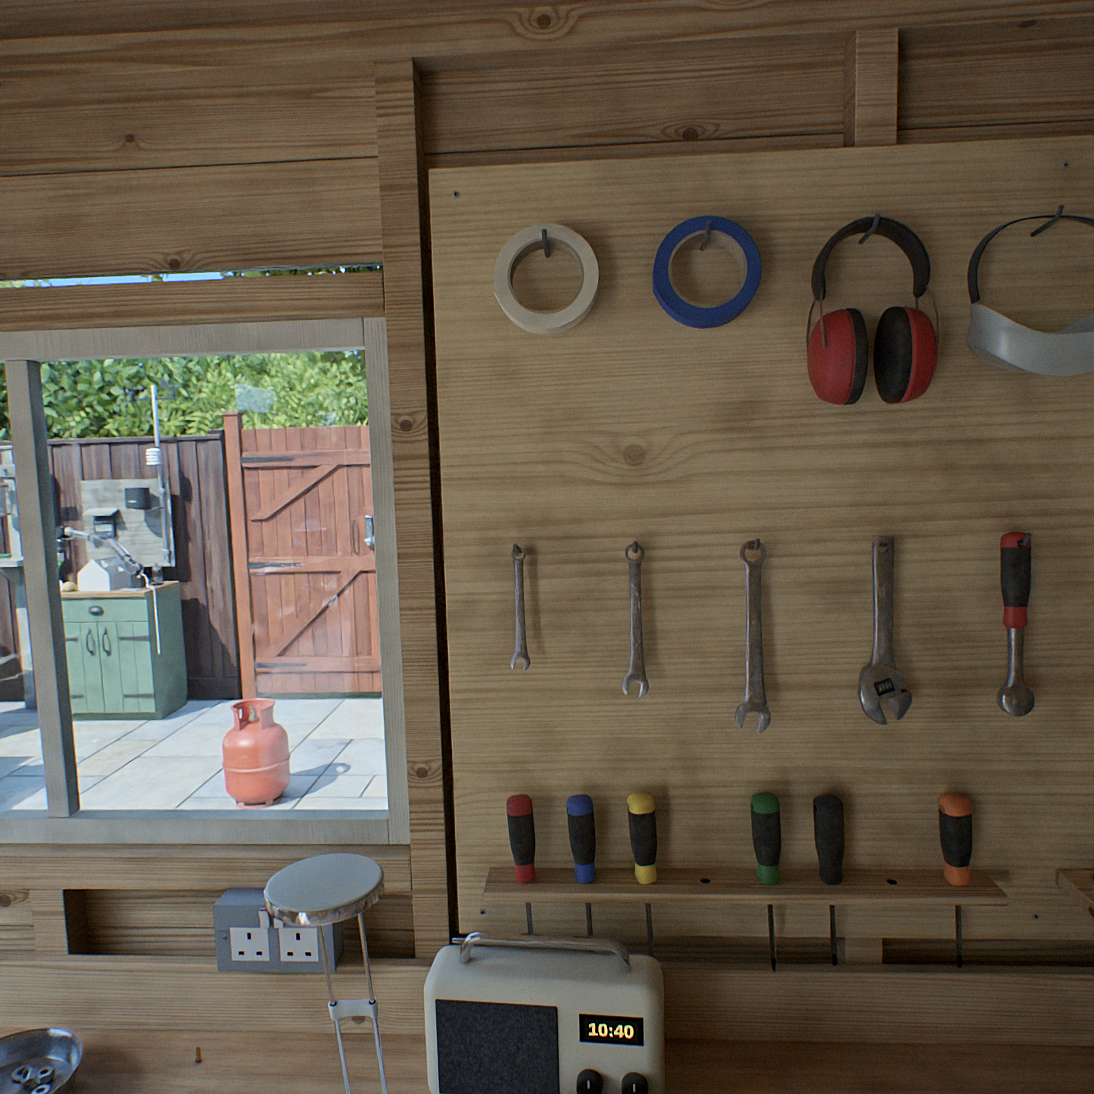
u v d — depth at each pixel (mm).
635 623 946
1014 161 899
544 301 946
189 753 4747
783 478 951
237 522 5623
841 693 974
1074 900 941
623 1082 876
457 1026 902
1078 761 966
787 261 925
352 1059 1011
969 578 950
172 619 5532
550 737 1002
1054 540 940
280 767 3974
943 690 966
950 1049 1000
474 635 994
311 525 5622
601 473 964
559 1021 888
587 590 980
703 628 976
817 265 883
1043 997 993
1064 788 970
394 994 1045
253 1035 1058
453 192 938
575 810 961
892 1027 1009
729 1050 1008
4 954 1091
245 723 4001
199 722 5309
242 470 5606
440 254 948
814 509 953
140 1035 1064
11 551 5546
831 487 949
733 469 954
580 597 981
